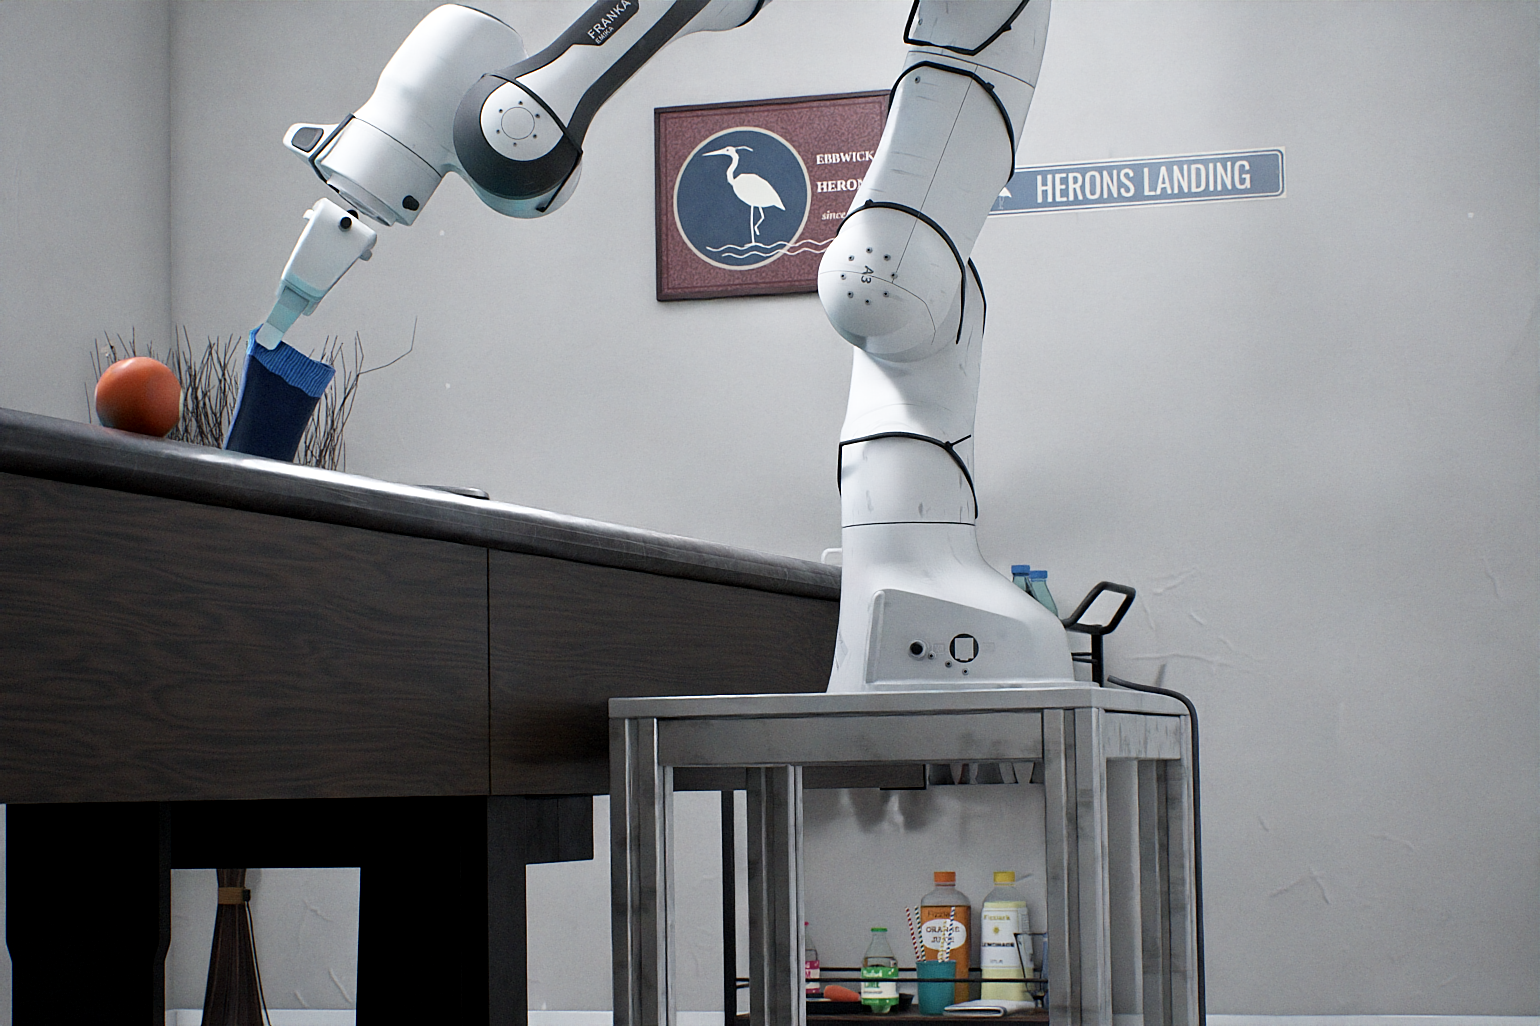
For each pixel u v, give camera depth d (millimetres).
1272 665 6707
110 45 7263
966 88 2864
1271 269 6759
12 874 3504
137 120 7363
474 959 3309
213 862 3930
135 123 7354
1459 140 6666
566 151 2734
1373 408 6681
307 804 3900
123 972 3460
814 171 7031
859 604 2855
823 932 6943
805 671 3417
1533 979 6520
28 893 3498
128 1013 3455
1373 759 6637
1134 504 6810
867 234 2810
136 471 2103
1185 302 6806
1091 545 6830
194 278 7464
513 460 7212
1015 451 6889
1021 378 6896
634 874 2759
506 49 2831
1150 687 2838
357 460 7319
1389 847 6616
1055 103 6913
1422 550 6635
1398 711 6628
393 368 7309
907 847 6902
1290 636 6700
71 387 7051
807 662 3424
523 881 3397
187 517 2192
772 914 3087
